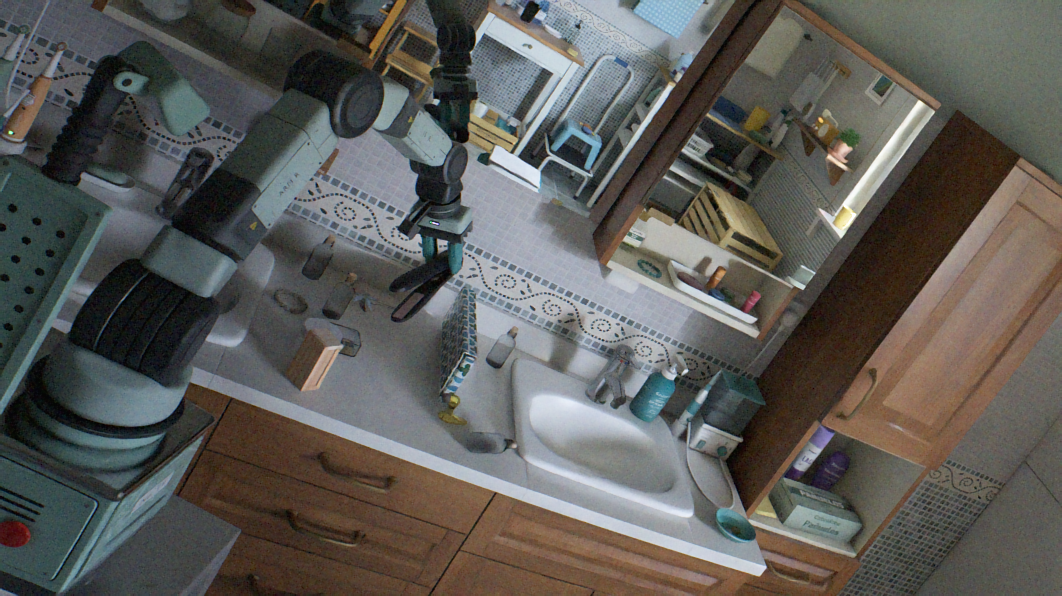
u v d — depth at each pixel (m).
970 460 2.931
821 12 2.177
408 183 1.939
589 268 2.188
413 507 1.681
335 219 1.902
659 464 2.172
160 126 1.689
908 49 2.303
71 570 0.976
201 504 1.509
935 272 2.169
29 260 0.889
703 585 2.038
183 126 0.934
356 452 1.593
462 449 1.711
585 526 1.853
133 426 1.008
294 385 1.533
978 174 2.219
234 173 1.085
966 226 2.162
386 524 1.671
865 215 2.432
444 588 1.776
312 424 1.520
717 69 2.052
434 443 1.668
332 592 1.681
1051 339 2.861
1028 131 2.537
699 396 2.313
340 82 1.165
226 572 1.576
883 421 2.290
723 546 2.022
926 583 3.060
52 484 0.946
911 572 3.035
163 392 1.015
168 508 1.254
